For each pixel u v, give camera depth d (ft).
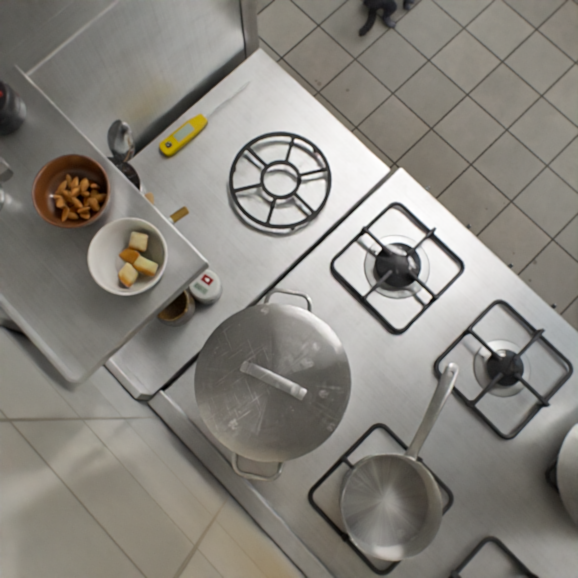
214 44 4.159
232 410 3.339
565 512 3.994
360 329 4.221
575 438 3.791
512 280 4.301
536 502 4.005
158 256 2.643
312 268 4.304
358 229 4.364
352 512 3.833
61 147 2.780
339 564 3.918
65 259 2.676
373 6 7.554
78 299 2.641
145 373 4.076
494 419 4.108
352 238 4.304
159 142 4.405
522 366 4.101
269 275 4.217
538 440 4.084
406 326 4.174
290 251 4.253
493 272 4.311
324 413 3.342
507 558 3.934
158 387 4.058
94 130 3.866
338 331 4.217
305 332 3.430
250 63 4.537
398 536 3.807
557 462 4.004
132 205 2.728
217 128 4.431
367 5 7.841
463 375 4.165
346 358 3.410
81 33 3.133
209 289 4.028
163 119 4.404
